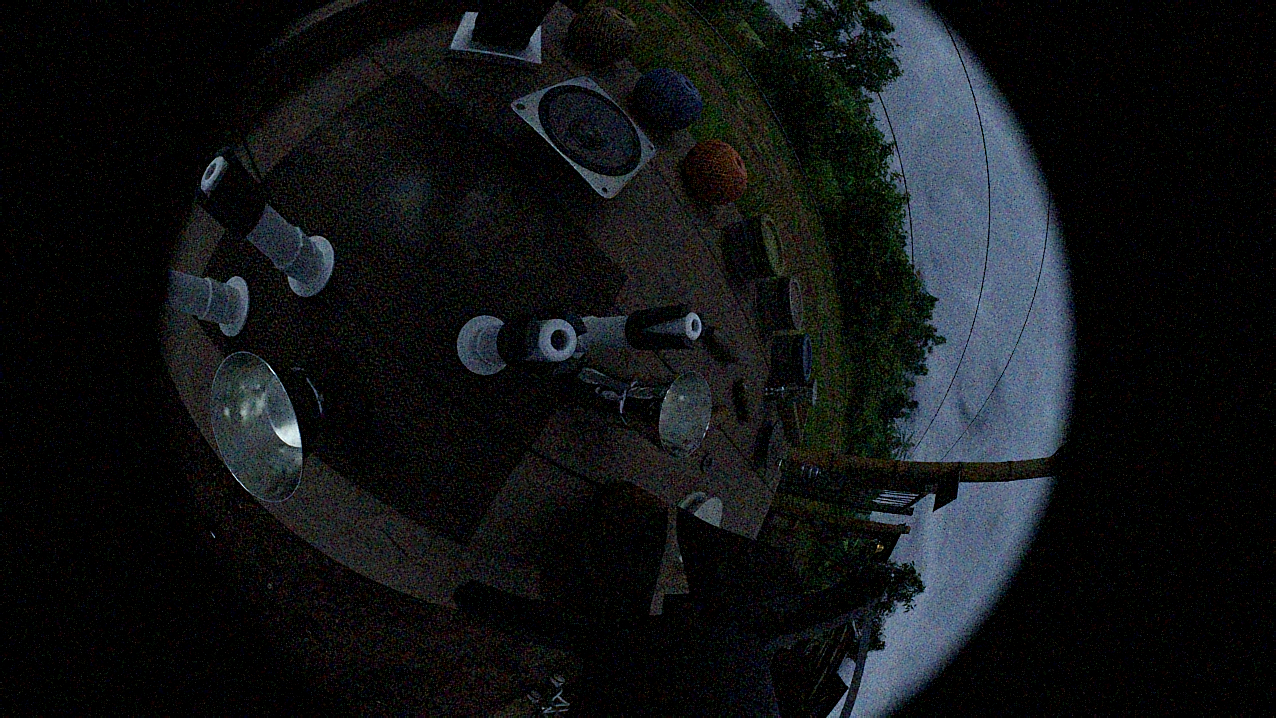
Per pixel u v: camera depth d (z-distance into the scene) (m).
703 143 0.242
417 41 0.078
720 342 0.279
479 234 0.146
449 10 0.074
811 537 7.936
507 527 0.150
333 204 0.081
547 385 0.175
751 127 3.211
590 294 0.199
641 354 0.230
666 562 0.138
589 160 0.154
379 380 0.108
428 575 0.106
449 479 0.130
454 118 0.122
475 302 0.145
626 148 0.178
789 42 3.134
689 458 0.275
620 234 0.218
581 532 0.150
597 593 0.068
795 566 6.871
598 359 0.202
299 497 0.059
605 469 0.204
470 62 0.117
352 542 0.077
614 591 0.067
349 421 0.081
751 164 2.397
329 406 0.060
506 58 0.127
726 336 0.281
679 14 2.485
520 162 0.160
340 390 0.072
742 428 0.360
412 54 0.081
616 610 0.059
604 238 0.206
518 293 0.164
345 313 0.094
